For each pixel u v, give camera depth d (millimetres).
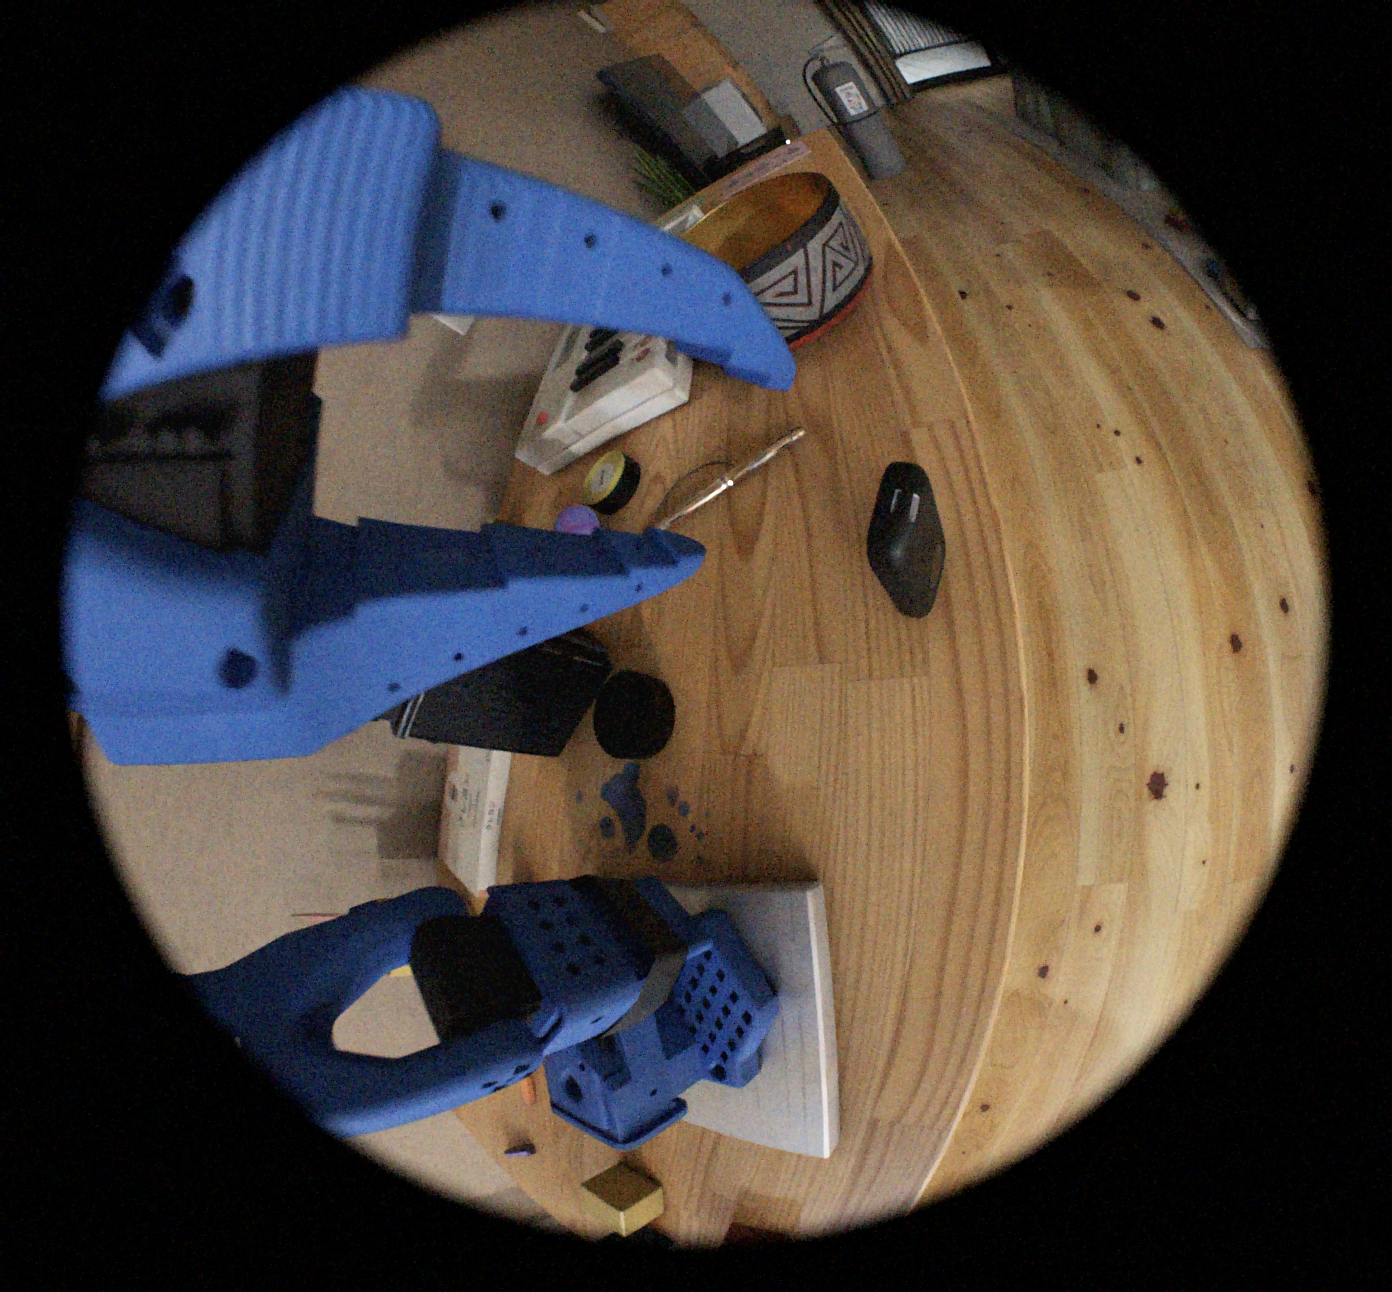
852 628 193
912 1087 100
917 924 133
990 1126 335
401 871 345
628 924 127
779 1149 111
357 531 51
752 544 244
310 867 270
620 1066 108
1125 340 616
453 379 458
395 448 399
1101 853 480
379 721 363
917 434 197
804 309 217
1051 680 638
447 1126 247
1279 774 268
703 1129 136
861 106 977
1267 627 349
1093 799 524
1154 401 565
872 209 268
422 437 426
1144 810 453
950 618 166
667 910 143
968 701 152
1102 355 658
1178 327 508
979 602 160
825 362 250
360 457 365
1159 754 464
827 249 190
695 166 792
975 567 164
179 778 188
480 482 489
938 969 120
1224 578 432
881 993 129
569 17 611
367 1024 250
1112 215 614
